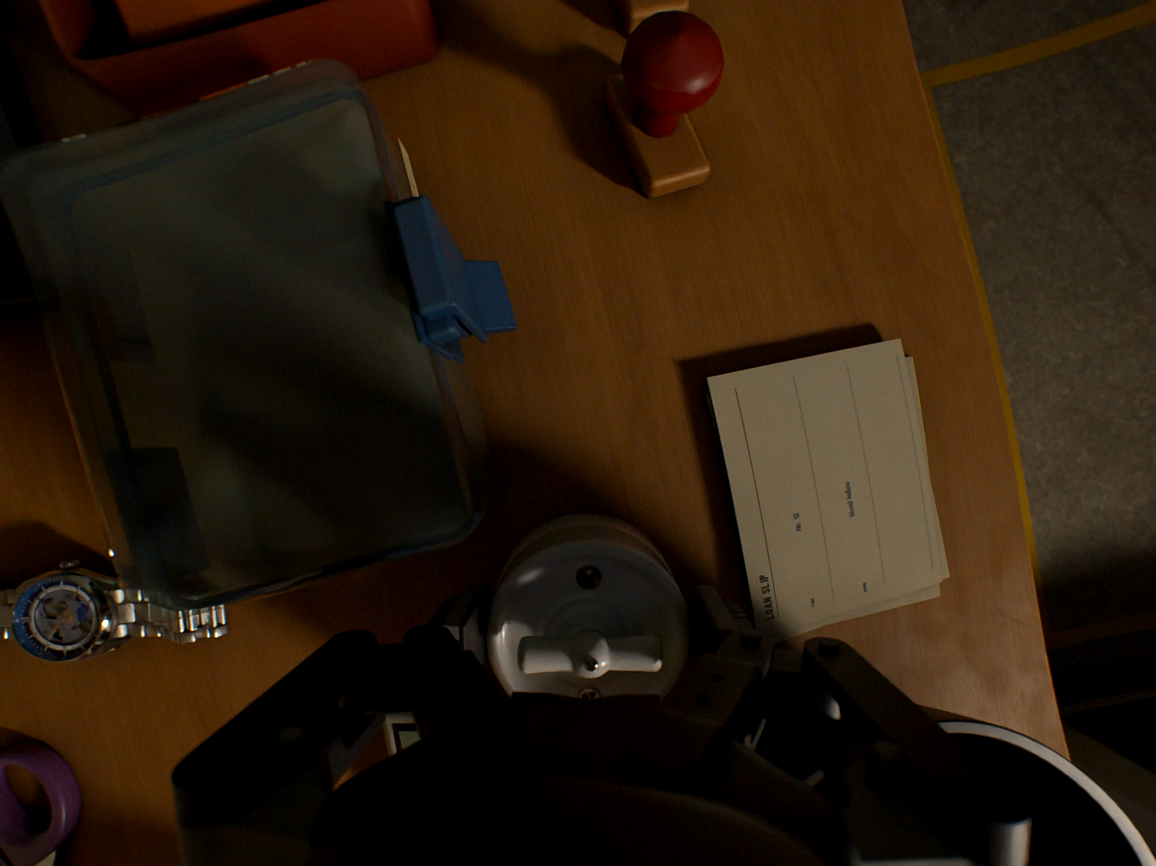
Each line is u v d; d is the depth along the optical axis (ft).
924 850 0.218
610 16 0.640
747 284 0.649
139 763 0.667
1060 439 3.464
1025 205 3.423
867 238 0.646
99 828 0.670
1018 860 0.209
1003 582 0.657
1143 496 3.472
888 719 0.283
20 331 0.653
